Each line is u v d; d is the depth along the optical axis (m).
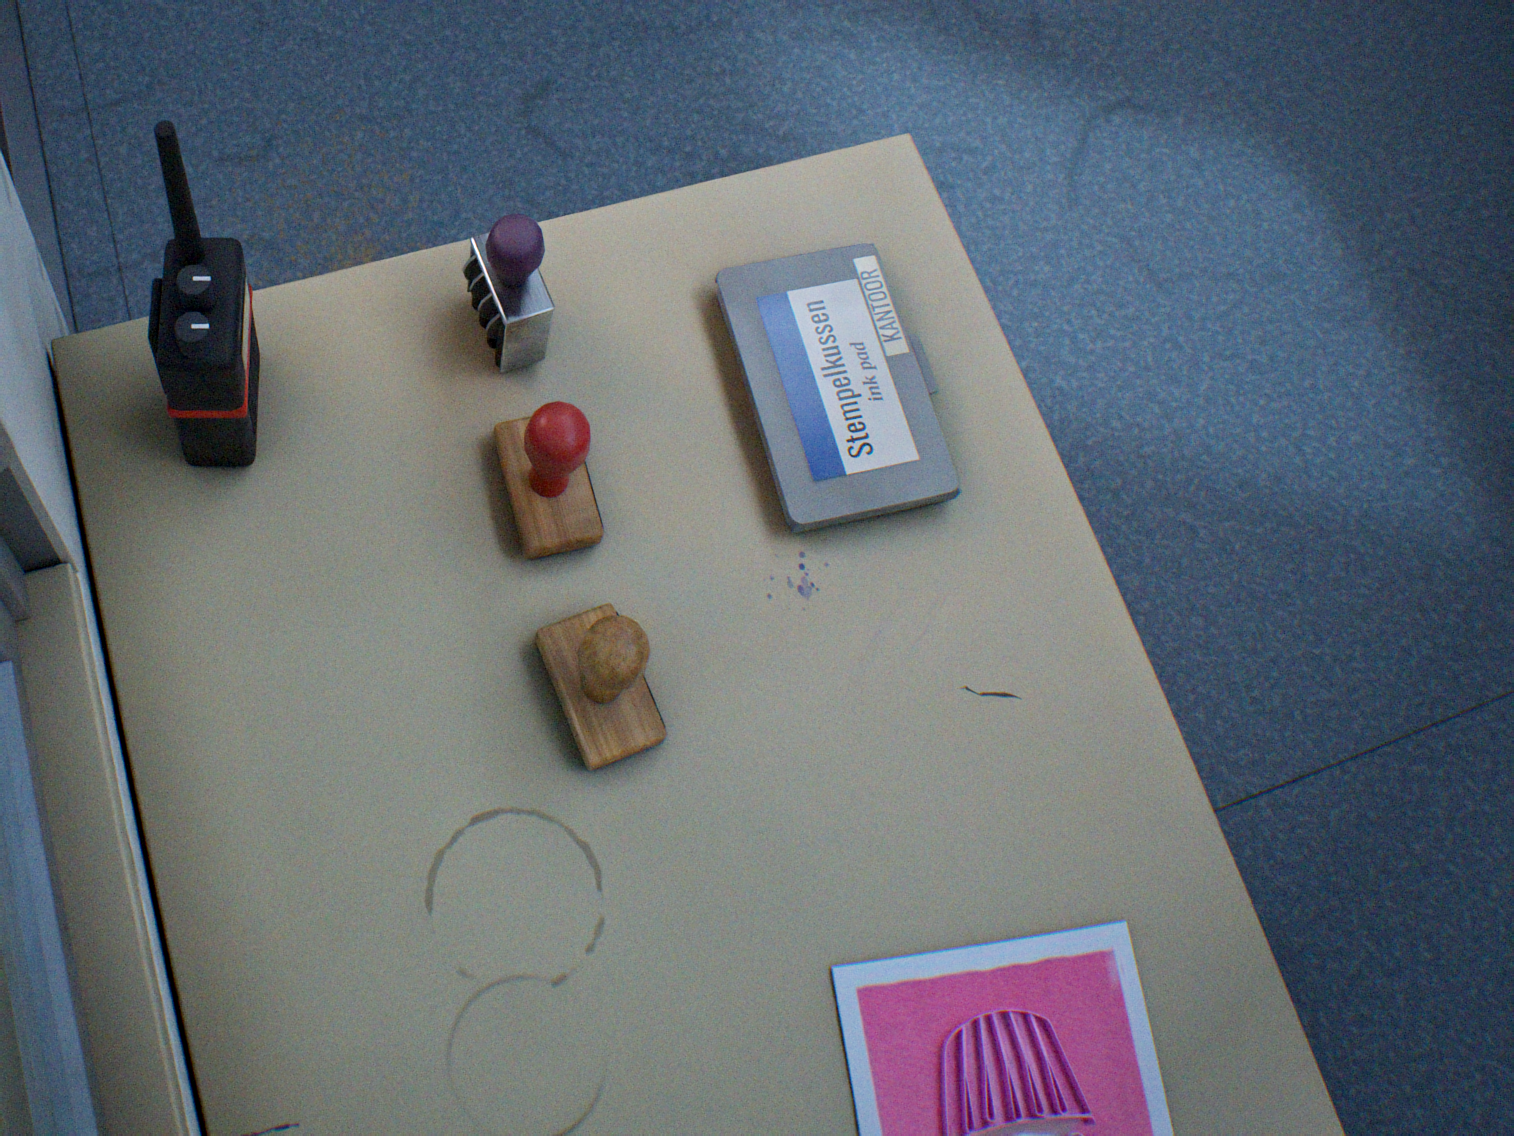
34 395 0.675
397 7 2.007
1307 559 1.670
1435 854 1.519
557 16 2.001
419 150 1.910
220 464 0.729
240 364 0.660
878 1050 0.616
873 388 0.734
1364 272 1.835
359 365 0.759
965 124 1.929
